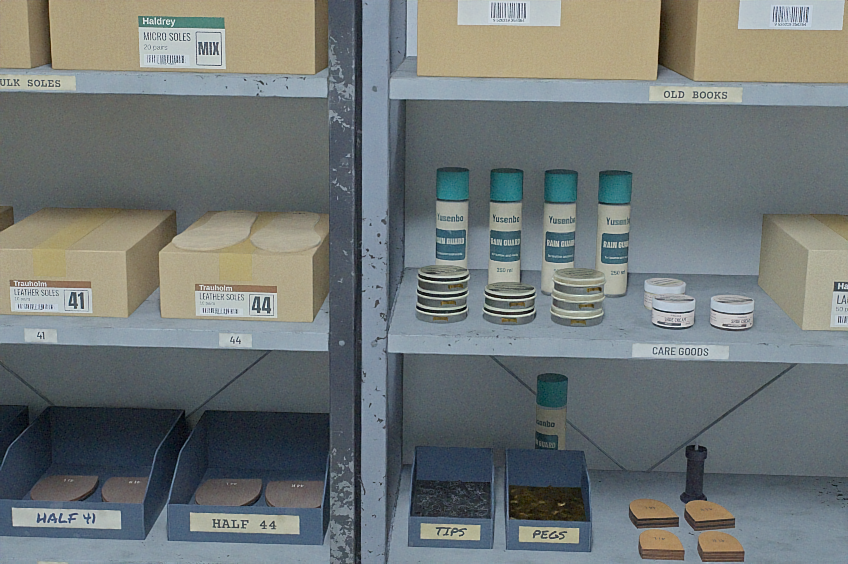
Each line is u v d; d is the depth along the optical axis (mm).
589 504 2081
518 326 1971
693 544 2104
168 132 2318
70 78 1856
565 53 1858
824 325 1969
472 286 2206
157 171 2334
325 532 2112
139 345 1941
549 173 2112
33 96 2314
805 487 2338
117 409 2359
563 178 2104
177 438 2301
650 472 2395
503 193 2114
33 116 2322
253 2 1859
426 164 2312
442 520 2068
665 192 2305
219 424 2358
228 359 2407
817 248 1953
